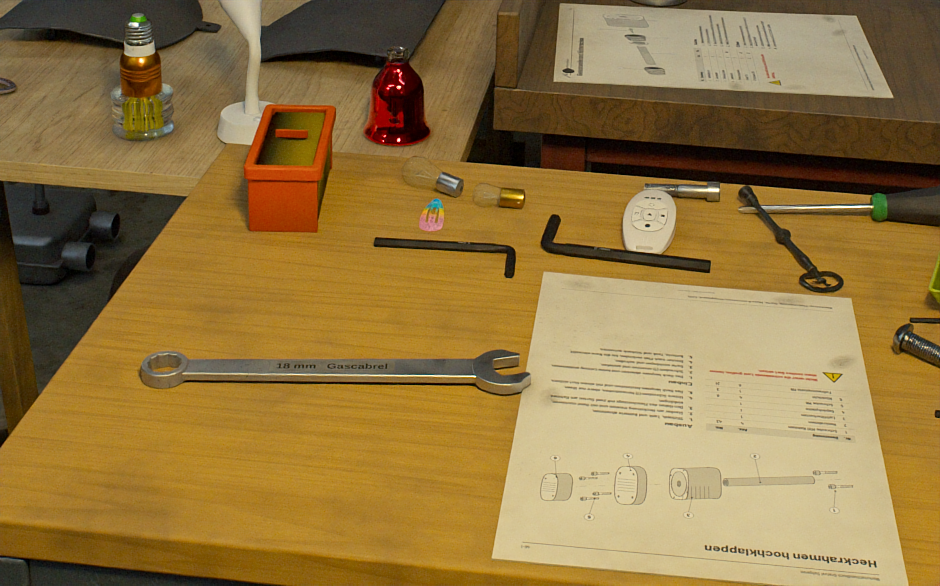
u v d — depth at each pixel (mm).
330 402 907
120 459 847
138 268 1049
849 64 1414
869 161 1352
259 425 883
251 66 1444
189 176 1390
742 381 943
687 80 1361
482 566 776
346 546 786
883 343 994
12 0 1820
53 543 798
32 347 2516
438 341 975
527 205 1162
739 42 1459
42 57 1651
